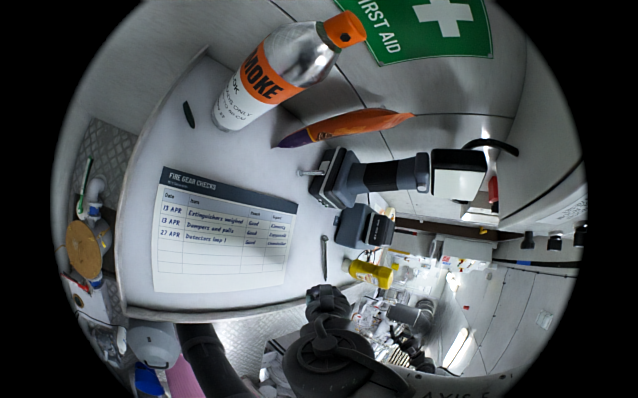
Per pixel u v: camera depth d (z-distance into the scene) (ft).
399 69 0.394
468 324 3.714
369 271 1.214
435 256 5.010
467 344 2.760
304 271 1.043
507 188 0.410
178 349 1.268
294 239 0.948
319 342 0.234
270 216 0.773
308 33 0.179
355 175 0.884
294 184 0.908
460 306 5.858
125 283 0.244
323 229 1.157
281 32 0.182
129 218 0.296
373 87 0.525
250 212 0.687
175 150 0.424
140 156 0.314
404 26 0.218
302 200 0.969
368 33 0.288
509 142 0.343
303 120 0.895
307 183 0.987
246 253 0.682
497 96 0.242
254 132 0.677
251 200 0.686
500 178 0.491
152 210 0.375
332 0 0.192
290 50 0.203
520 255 1.468
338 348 0.217
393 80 0.455
